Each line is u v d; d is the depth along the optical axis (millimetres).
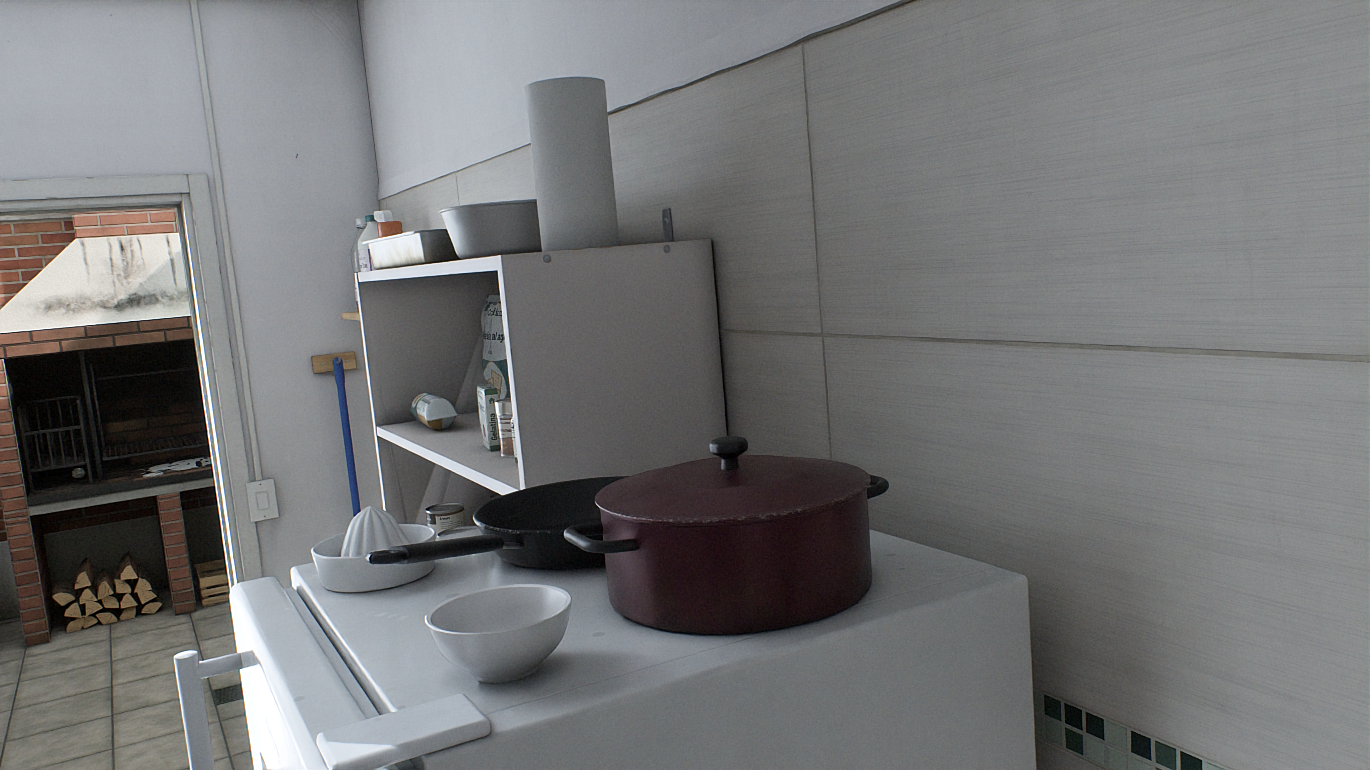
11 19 2609
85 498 5721
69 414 6227
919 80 1048
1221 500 819
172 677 5015
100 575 6083
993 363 1012
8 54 2611
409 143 2721
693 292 1425
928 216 1063
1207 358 814
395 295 2065
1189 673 866
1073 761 991
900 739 864
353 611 980
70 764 4155
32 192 2645
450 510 2025
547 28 1852
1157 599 884
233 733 4320
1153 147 830
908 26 1052
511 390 1323
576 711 722
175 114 2798
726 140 1375
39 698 4888
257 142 2899
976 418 1042
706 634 844
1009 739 925
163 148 2790
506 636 747
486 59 2143
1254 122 756
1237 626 822
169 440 6402
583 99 1379
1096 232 888
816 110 1200
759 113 1301
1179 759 887
